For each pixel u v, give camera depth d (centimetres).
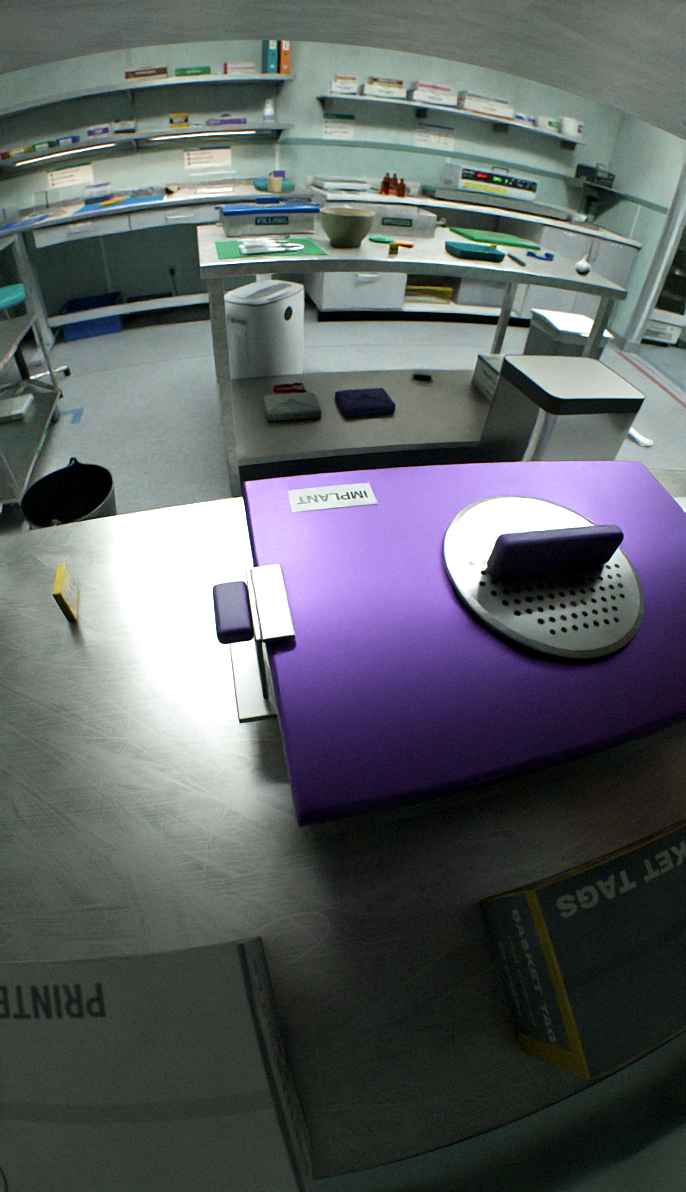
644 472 32.4
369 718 19.8
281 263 109.1
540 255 144.1
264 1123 10.0
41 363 254.7
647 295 276.8
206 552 37.5
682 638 22.9
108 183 215.5
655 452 223.5
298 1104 15.1
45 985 12.1
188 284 299.7
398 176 259.9
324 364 253.4
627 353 318.0
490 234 153.0
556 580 24.2
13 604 33.7
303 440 170.5
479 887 23.5
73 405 223.9
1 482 162.9
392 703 20.2
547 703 20.4
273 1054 13.3
